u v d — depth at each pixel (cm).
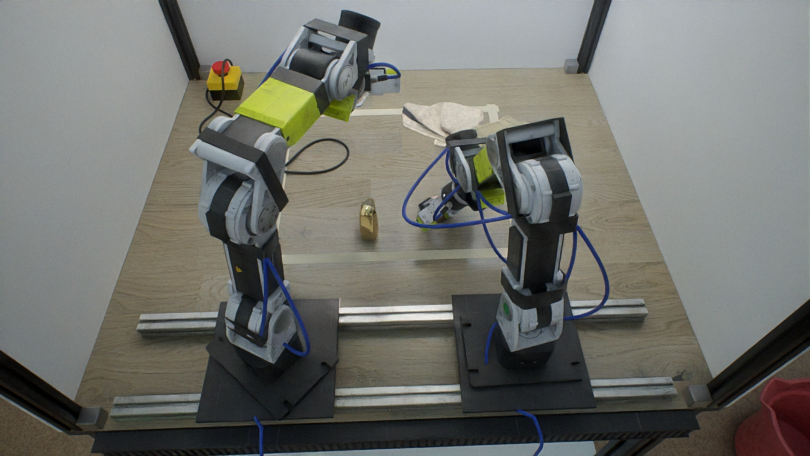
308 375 81.6
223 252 101.4
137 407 79.9
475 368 82.5
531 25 129.2
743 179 77.7
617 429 81.6
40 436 159.9
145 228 104.8
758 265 75.0
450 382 85.8
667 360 88.4
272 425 81.8
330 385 81.5
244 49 131.3
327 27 68.1
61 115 82.0
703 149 87.5
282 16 124.8
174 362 87.5
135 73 106.2
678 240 95.9
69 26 84.6
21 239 72.5
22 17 73.8
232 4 121.9
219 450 81.0
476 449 136.3
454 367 87.3
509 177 62.9
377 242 103.2
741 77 77.6
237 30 127.2
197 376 86.0
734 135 79.5
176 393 84.2
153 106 113.8
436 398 81.0
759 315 75.1
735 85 79.0
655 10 102.0
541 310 72.3
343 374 86.4
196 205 108.6
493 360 83.4
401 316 89.7
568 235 104.6
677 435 84.5
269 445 79.7
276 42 130.1
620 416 82.9
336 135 122.2
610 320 92.0
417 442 82.8
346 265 99.8
